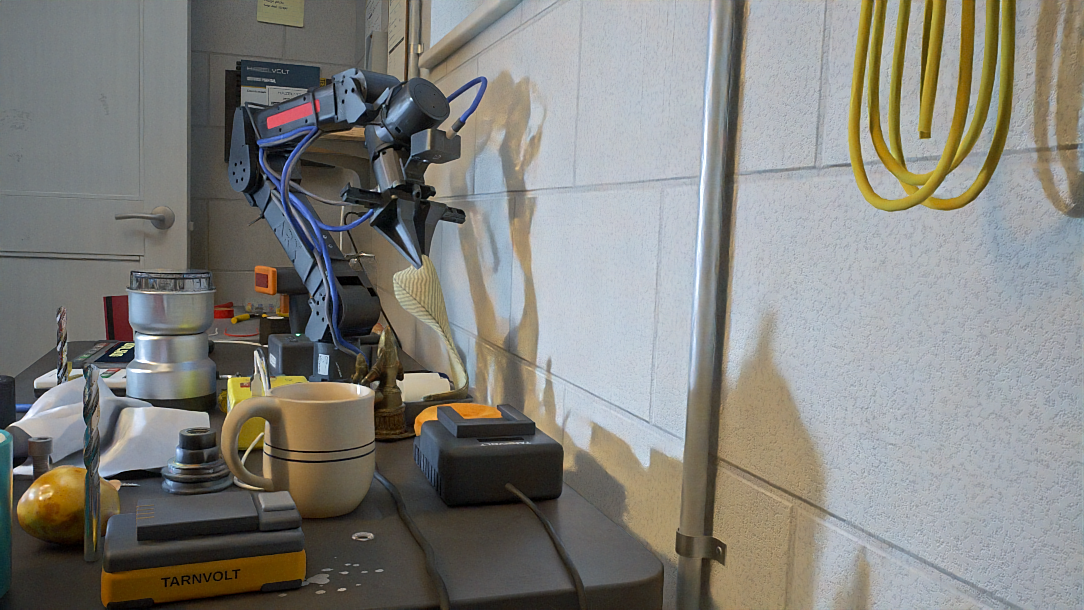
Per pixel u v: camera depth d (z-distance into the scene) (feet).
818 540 1.727
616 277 2.649
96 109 7.331
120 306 5.047
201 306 3.343
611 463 2.674
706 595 2.133
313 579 1.884
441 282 4.889
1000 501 1.318
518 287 3.562
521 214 3.531
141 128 7.378
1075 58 1.205
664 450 2.346
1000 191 1.322
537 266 3.340
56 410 2.634
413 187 3.417
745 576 1.971
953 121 1.141
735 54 2.026
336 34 8.419
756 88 1.943
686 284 2.238
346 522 2.246
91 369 1.901
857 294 1.623
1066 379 1.215
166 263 7.502
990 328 1.337
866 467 1.597
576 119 2.968
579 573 1.975
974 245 1.367
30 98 7.244
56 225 7.339
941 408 1.429
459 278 4.498
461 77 4.487
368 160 7.533
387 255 6.624
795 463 1.799
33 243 7.325
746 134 1.980
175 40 7.339
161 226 7.448
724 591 2.055
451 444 2.423
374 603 1.779
